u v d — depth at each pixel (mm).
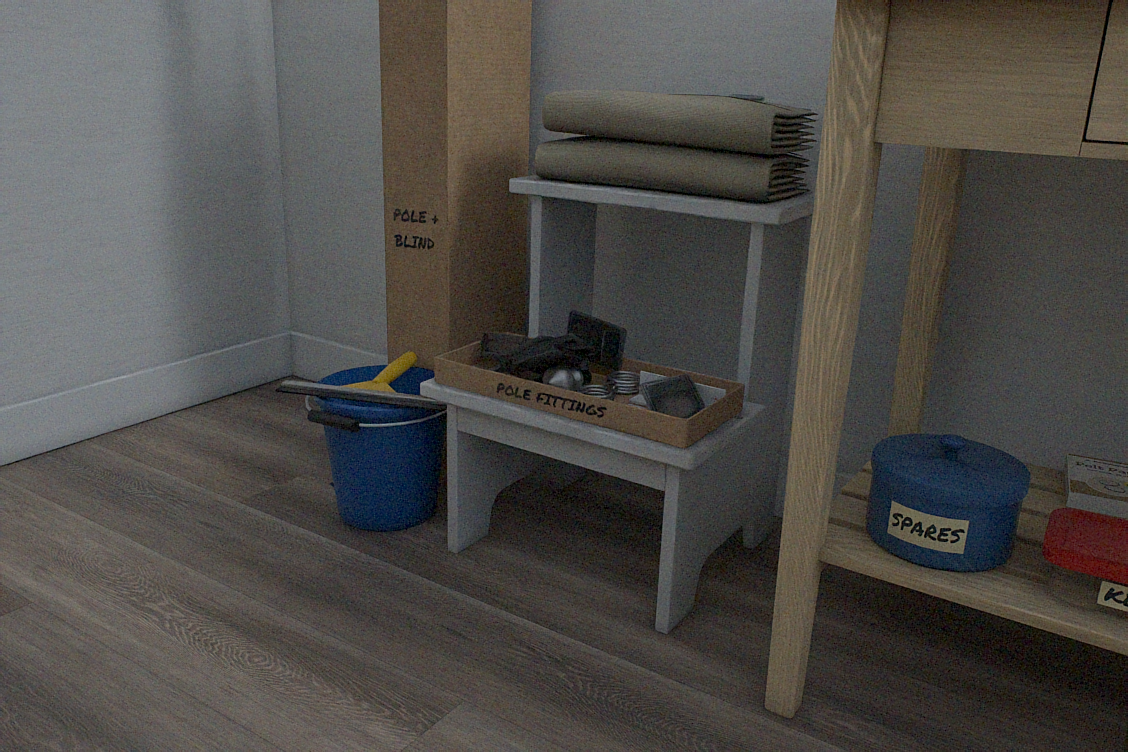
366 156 1794
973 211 1231
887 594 1271
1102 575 848
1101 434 1211
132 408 1741
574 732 991
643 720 1013
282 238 1971
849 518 1036
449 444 1294
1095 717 1041
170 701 1017
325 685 1051
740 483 1275
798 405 924
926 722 1024
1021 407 1256
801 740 990
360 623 1167
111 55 1596
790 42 1308
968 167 1222
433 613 1193
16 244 1528
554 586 1264
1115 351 1179
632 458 1132
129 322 1720
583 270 1468
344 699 1030
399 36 1378
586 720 1010
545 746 969
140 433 1715
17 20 1463
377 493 1364
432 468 1399
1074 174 1158
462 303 1477
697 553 1196
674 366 1533
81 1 1537
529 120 1574
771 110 1133
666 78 1422
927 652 1148
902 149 1261
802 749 977
